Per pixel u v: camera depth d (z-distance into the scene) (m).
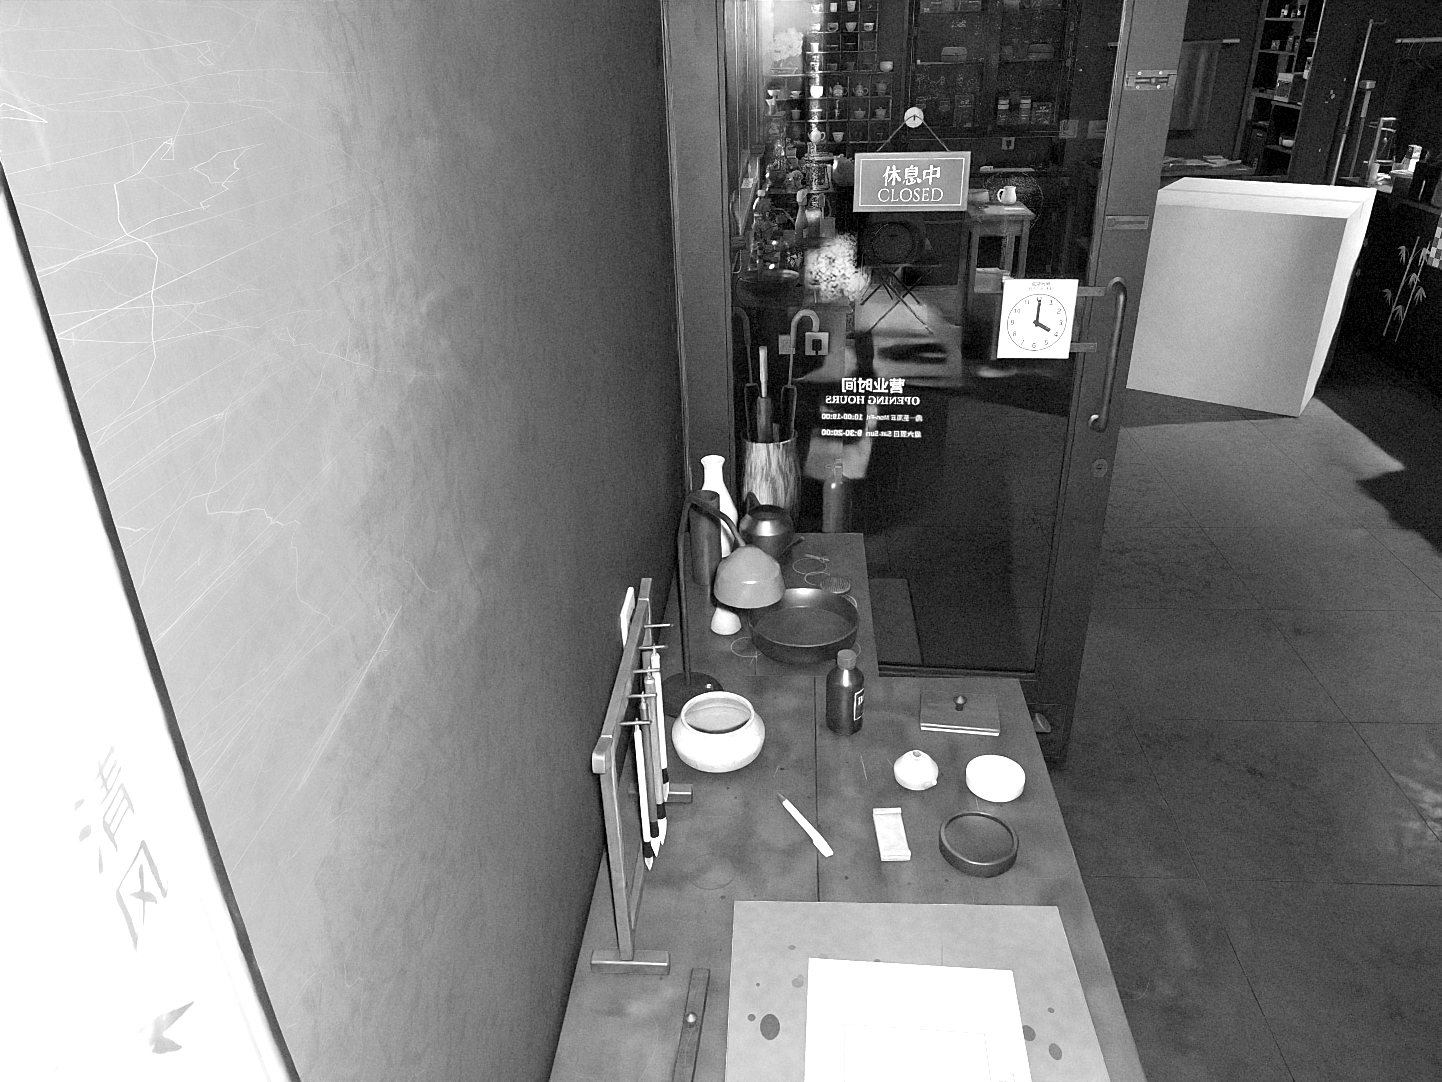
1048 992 1.183
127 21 0.413
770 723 1.647
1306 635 3.219
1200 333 4.976
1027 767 1.535
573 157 1.221
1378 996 2.060
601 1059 1.127
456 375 0.810
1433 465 4.331
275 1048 0.469
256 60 0.510
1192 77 6.811
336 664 0.602
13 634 0.300
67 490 0.327
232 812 0.492
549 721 1.118
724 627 1.947
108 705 0.345
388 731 0.679
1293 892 2.304
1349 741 2.760
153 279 0.430
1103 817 2.532
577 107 1.241
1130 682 3.026
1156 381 5.191
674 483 2.220
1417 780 2.617
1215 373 5.008
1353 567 3.589
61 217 0.376
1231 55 6.828
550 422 1.115
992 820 1.409
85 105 0.389
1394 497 4.071
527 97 1.015
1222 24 6.747
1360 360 5.557
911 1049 1.122
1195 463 4.421
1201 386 5.071
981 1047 1.122
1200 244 4.821
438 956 0.776
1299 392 4.819
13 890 0.297
